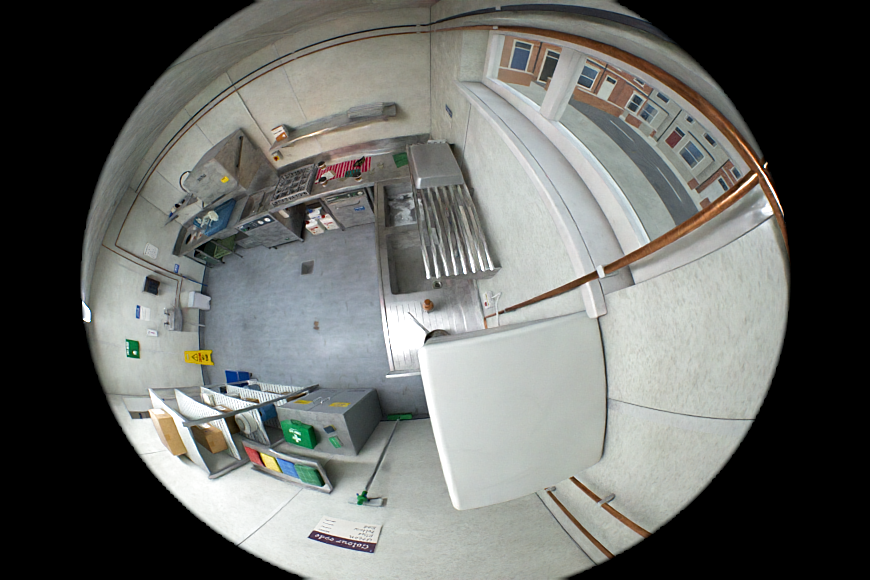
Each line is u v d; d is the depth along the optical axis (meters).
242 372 1.686
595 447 0.211
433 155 0.911
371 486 0.618
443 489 0.600
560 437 0.231
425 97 1.330
